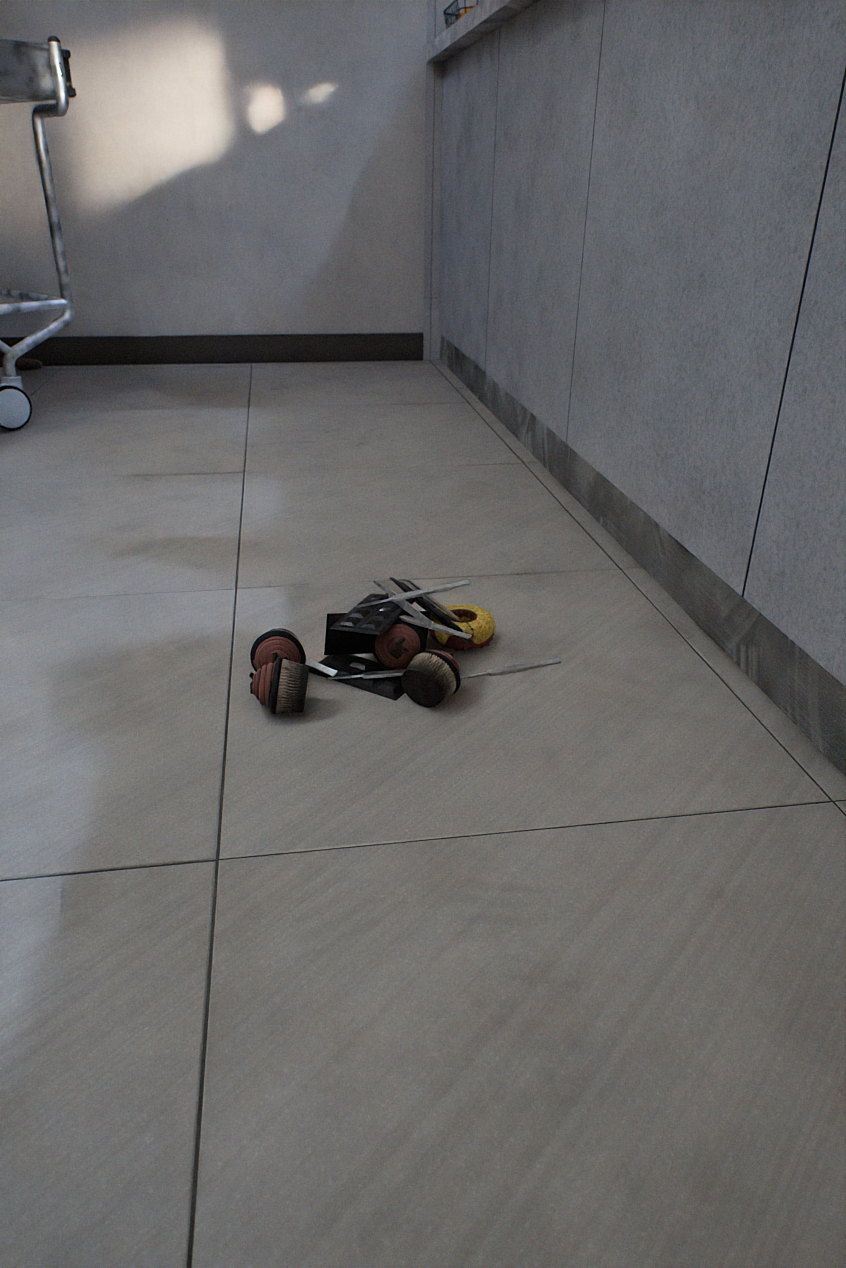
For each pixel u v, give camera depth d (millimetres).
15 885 764
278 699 983
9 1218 520
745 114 1012
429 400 2481
